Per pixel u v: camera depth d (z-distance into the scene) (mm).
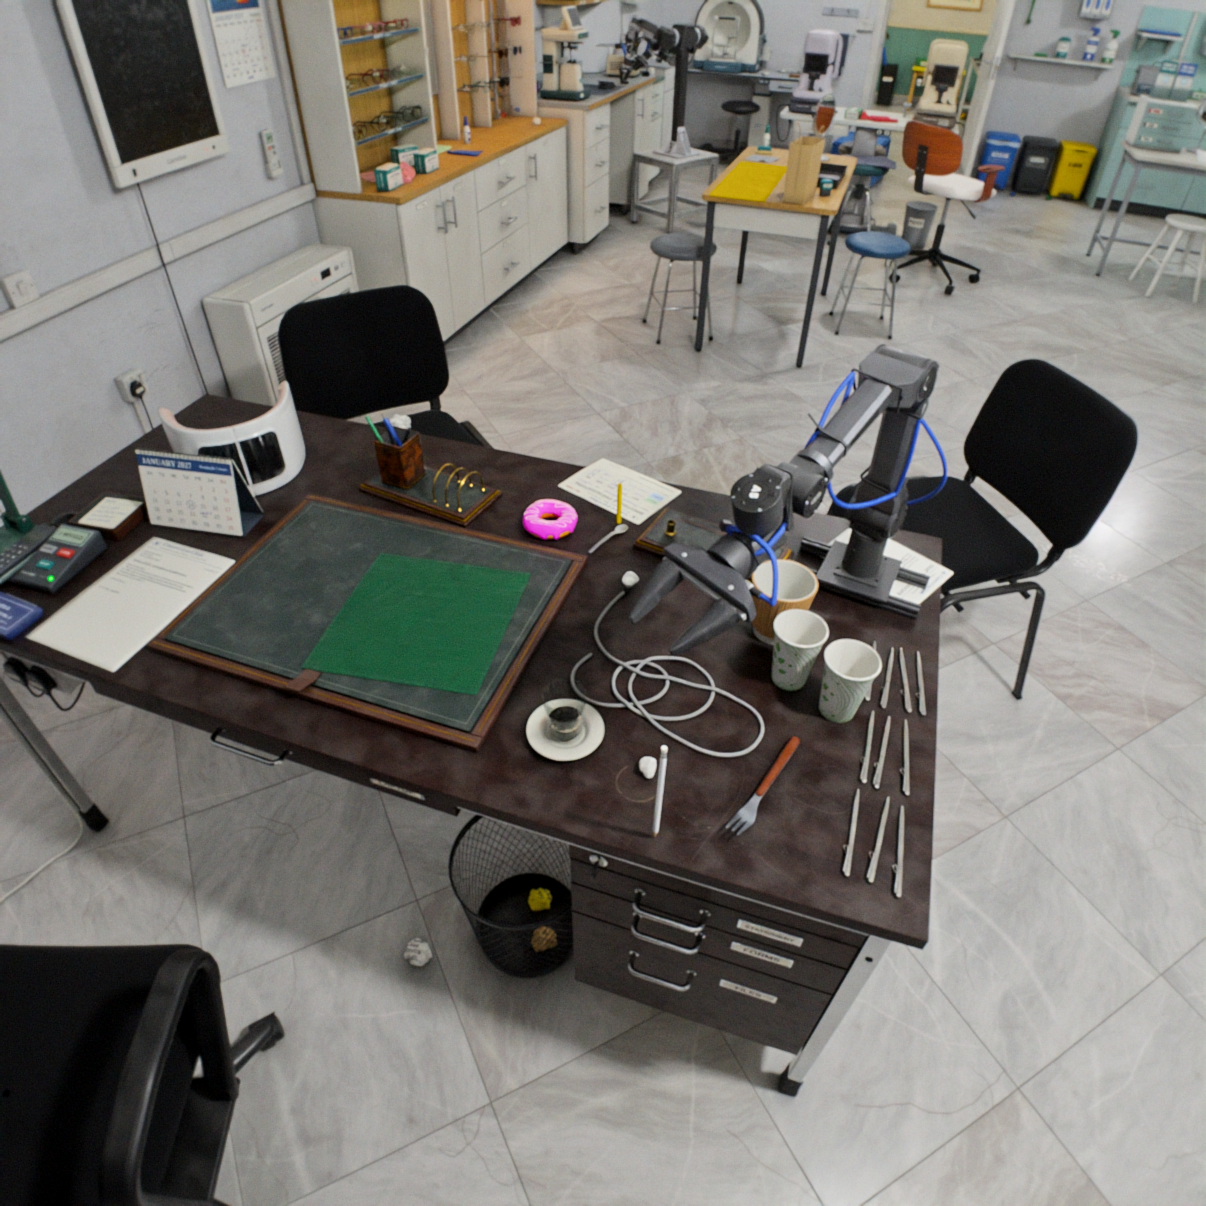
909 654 1253
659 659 1231
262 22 2717
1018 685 2140
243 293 2819
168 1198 816
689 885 1040
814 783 1063
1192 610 2473
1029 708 2148
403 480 1537
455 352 3831
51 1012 1038
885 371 1025
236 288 2856
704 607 1330
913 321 4259
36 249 2165
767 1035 1278
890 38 9684
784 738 1121
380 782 1134
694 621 1304
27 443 2288
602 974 1332
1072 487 1854
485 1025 1507
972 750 2036
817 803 1039
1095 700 2172
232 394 3030
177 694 1162
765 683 1201
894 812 1029
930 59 4689
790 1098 1414
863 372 1023
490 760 1084
